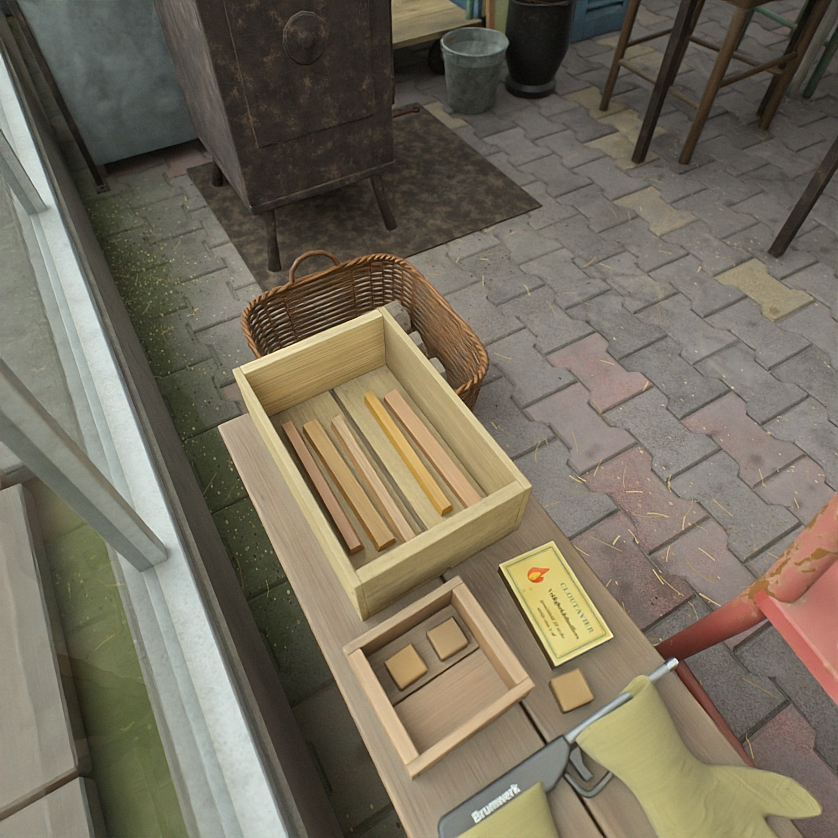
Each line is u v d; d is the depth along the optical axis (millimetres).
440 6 2167
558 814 493
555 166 1841
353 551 618
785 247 1548
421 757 475
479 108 2027
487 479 641
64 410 1279
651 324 1424
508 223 1669
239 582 1046
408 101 2100
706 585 1039
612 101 2097
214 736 569
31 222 1120
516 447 1214
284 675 954
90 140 1692
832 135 1942
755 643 979
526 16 1880
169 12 1272
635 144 1921
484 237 1631
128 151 1764
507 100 2098
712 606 1018
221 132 1318
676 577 1047
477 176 1802
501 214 1685
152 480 740
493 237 1630
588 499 1142
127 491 731
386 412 714
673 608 1015
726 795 481
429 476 660
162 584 660
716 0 2639
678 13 1522
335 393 756
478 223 1661
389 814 843
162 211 1712
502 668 526
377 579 523
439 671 553
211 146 1501
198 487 1127
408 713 531
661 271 1541
